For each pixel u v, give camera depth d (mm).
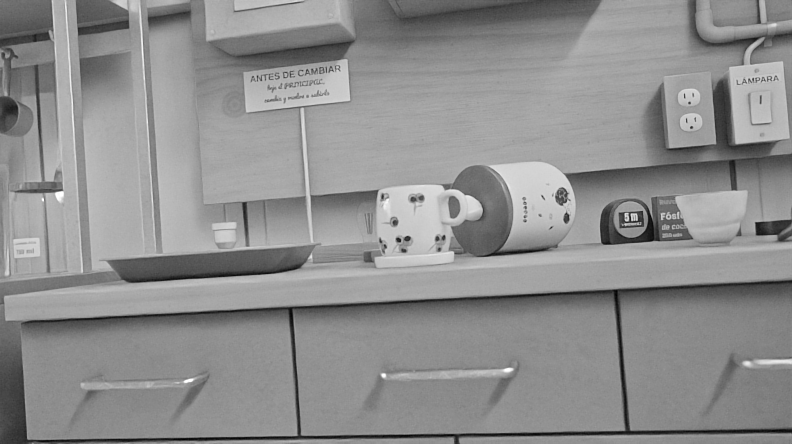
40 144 1424
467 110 1176
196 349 739
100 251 1390
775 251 610
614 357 654
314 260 1115
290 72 1237
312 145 1231
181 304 723
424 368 690
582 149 1138
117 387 715
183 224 1354
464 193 915
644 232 993
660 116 1114
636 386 650
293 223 1309
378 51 1208
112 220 1385
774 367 591
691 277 624
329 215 1295
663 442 645
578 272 643
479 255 898
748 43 1089
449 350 685
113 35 1269
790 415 623
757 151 1085
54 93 1415
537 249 931
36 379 778
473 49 1175
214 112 1269
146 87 1253
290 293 699
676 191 1173
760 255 612
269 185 1246
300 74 1233
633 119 1123
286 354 719
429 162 1189
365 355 702
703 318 639
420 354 691
